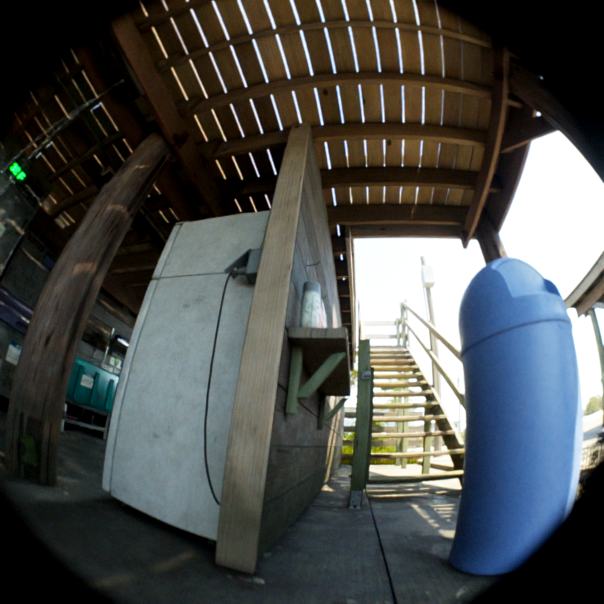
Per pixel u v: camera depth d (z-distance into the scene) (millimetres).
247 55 1171
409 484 2314
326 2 765
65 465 949
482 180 1479
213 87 1391
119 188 1115
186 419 893
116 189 1109
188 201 2055
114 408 971
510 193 1449
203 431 861
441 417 2396
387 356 4666
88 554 316
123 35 654
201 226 1361
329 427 2405
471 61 881
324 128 1607
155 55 1073
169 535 661
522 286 698
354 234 2372
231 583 431
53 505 464
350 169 1941
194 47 1074
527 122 817
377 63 1139
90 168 1845
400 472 3561
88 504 637
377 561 603
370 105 1445
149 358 1048
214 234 1303
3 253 1247
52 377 751
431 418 2422
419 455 1866
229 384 924
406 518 1104
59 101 1175
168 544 585
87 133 1601
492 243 1785
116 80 880
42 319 767
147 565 403
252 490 635
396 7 694
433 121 1435
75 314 889
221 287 1132
